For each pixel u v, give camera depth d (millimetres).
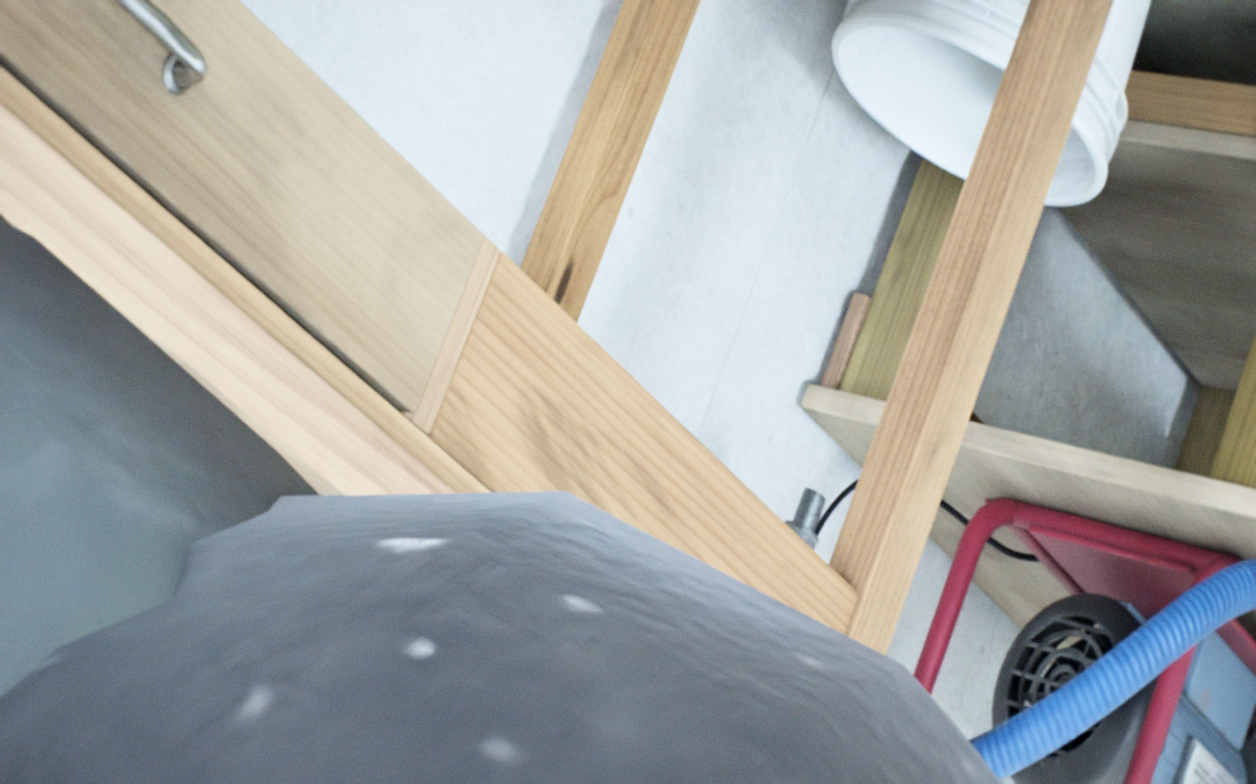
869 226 2896
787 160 2800
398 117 2454
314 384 1727
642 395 1972
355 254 1776
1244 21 2852
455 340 1848
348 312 1778
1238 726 2731
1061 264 3125
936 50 2739
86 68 1624
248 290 1728
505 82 2534
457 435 1859
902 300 2833
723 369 2771
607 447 1955
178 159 1675
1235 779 2724
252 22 1701
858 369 2834
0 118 1554
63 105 1617
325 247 1759
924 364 2204
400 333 1809
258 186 1718
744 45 2739
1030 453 2643
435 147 2486
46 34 1603
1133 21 2579
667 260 2700
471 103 2509
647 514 1989
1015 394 3094
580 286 2513
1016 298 3076
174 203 1678
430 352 1828
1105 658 2349
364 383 1800
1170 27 2939
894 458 2188
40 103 1612
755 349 2799
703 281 2737
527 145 2561
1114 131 2579
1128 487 2567
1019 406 3102
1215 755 2696
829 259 2859
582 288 2515
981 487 2772
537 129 2567
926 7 2517
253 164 1714
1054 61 2241
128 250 1622
